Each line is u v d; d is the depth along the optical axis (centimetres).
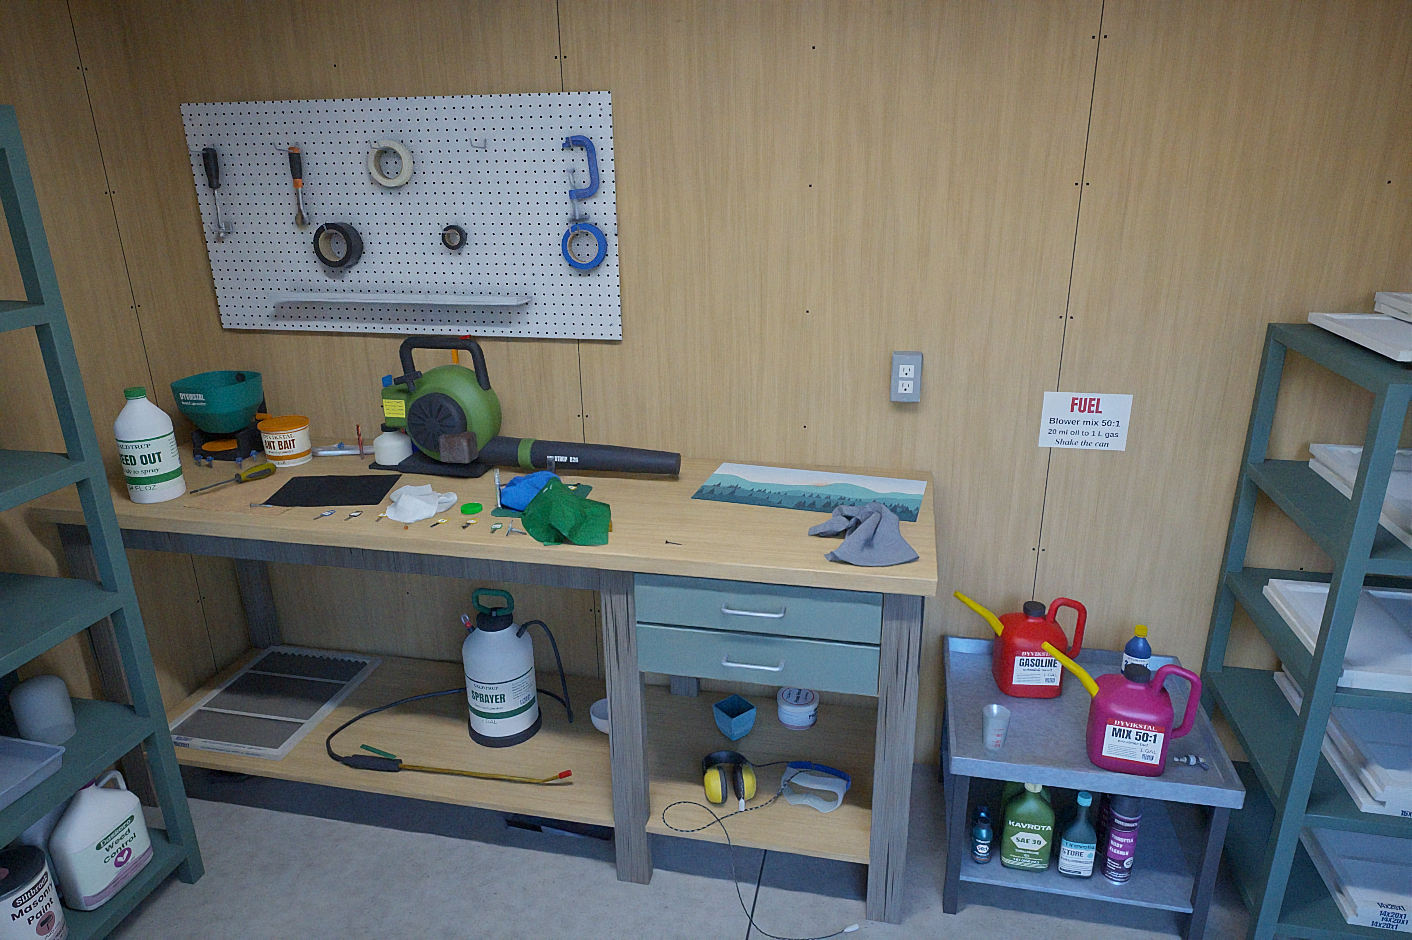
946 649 236.2
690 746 241.9
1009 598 239.3
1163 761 192.0
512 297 228.0
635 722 204.5
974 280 214.9
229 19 232.6
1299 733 176.3
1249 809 221.8
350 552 205.9
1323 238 196.7
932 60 201.5
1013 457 226.8
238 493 222.7
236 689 269.4
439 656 286.2
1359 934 186.4
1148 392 214.8
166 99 243.6
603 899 215.9
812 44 205.6
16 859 188.1
